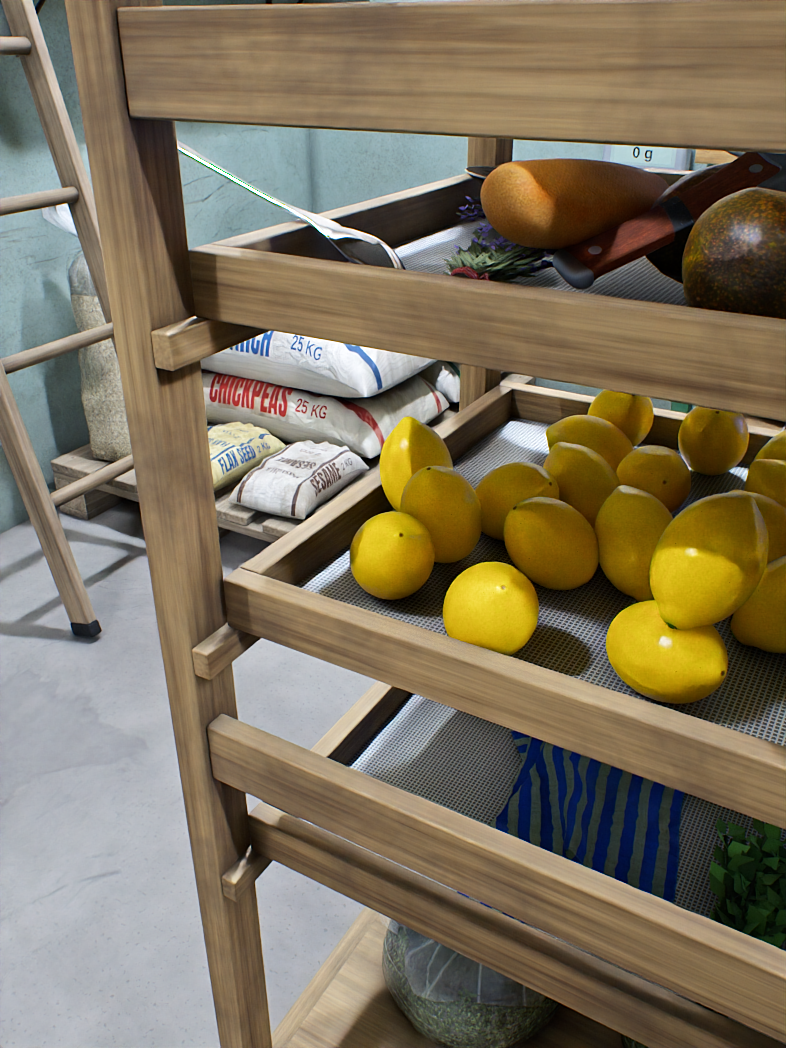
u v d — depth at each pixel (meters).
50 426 2.323
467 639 0.562
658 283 0.582
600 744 0.522
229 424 2.308
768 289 0.427
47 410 2.303
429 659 0.562
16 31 1.738
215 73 0.436
